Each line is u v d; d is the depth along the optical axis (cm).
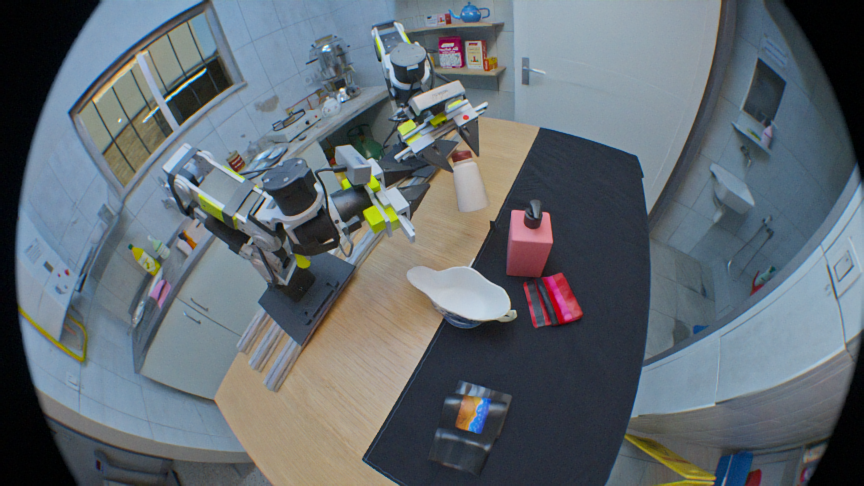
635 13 44.1
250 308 112.1
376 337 49.1
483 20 95.4
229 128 103.5
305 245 30.1
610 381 36.3
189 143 82.4
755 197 61.4
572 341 42.4
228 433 83.9
